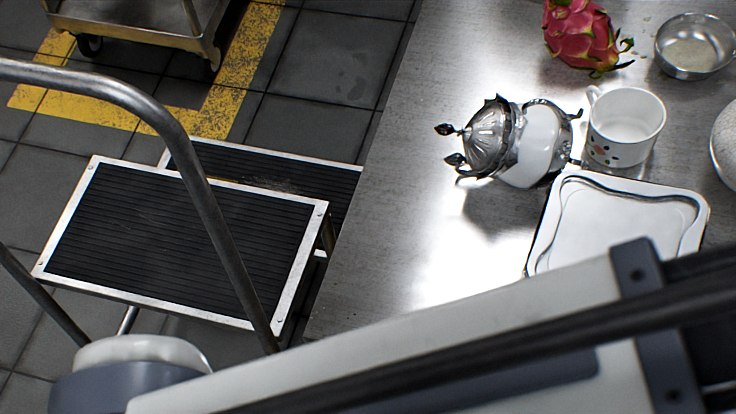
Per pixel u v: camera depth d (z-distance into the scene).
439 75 1.147
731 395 0.312
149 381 0.464
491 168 0.967
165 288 1.415
